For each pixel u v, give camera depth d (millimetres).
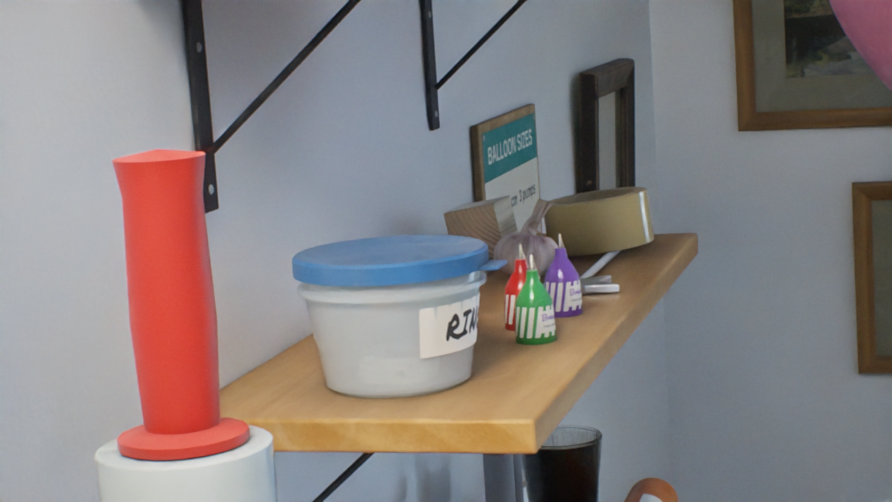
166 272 700
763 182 3037
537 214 1590
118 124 1108
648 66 3018
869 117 2957
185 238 702
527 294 1317
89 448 1062
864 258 2987
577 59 2454
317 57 1455
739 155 3040
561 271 1411
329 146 1478
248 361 1300
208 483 696
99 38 1086
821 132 2999
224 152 1266
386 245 1244
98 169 1081
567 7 2398
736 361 3097
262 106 1337
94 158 1076
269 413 1158
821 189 3014
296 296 1397
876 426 3053
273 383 1245
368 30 1583
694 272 3091
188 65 1204
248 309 1302
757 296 3070
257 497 711
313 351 1344
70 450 1039
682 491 3158
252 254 1312
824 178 3010
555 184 2303
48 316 1018
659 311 3073
